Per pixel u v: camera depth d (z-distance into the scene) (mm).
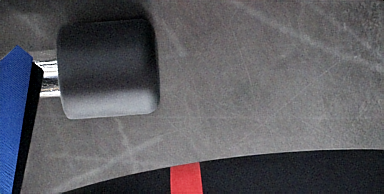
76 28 131
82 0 137
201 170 79
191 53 143
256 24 141
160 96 147
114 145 152
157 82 130
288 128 152
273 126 152
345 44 144
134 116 149
